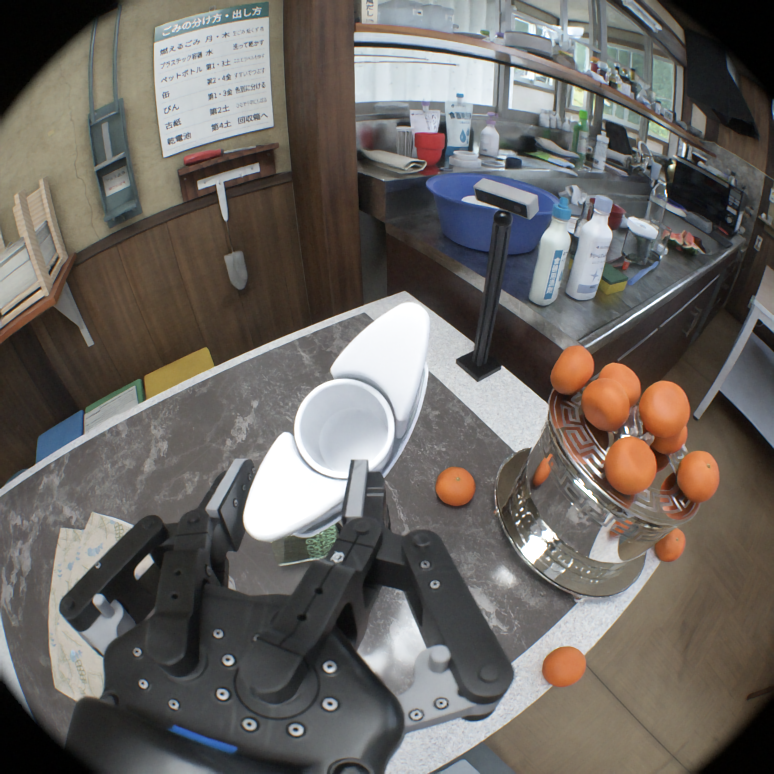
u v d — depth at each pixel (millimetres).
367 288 1403
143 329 975
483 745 527
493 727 286
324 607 81
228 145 784
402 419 168
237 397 625
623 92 1091
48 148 428
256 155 835
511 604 393
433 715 63
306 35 535
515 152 1230
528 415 600
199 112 659
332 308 1103
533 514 412
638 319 650
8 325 458
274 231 1048
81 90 378
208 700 57
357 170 898
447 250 771
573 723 709
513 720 755
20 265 431
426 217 914
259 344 1285
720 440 1426
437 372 668
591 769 552
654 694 702
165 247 870
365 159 979
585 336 600
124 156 585
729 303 2321
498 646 73
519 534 426
